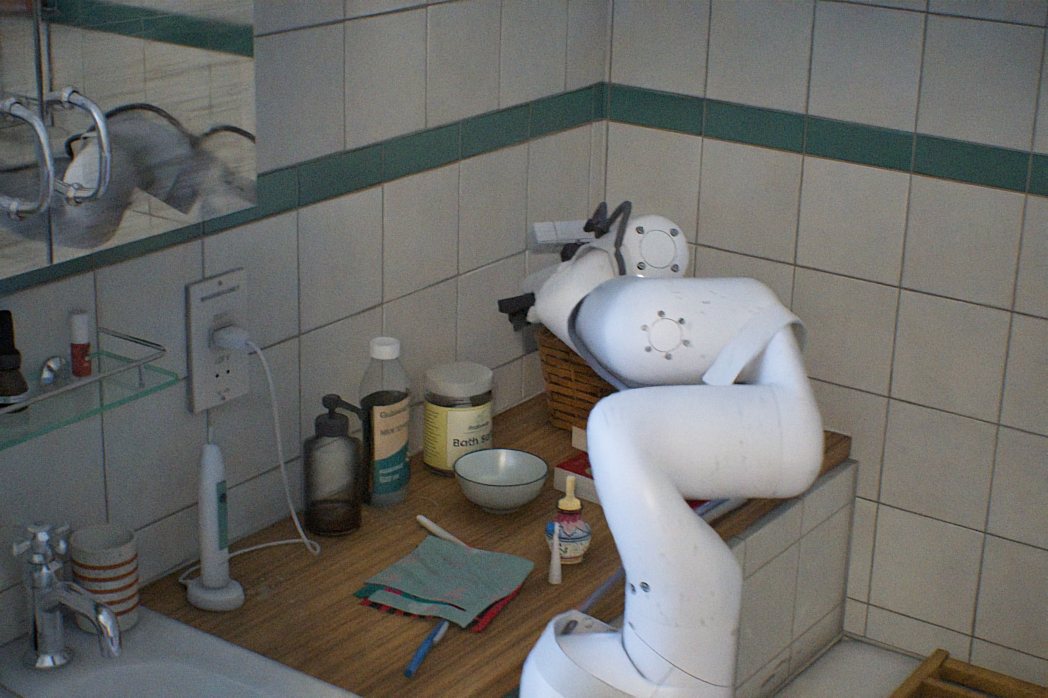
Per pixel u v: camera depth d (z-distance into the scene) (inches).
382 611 76.59
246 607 76.57
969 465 93.01
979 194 88.99
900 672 96.02
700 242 98.91
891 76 90.06
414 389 91.49
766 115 94.61
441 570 79.58
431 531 83.72
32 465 71.56
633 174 100.28
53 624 70.03
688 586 51.02
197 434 79.04
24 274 69.17
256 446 82.43
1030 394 90.10
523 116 94.25
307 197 81.66
